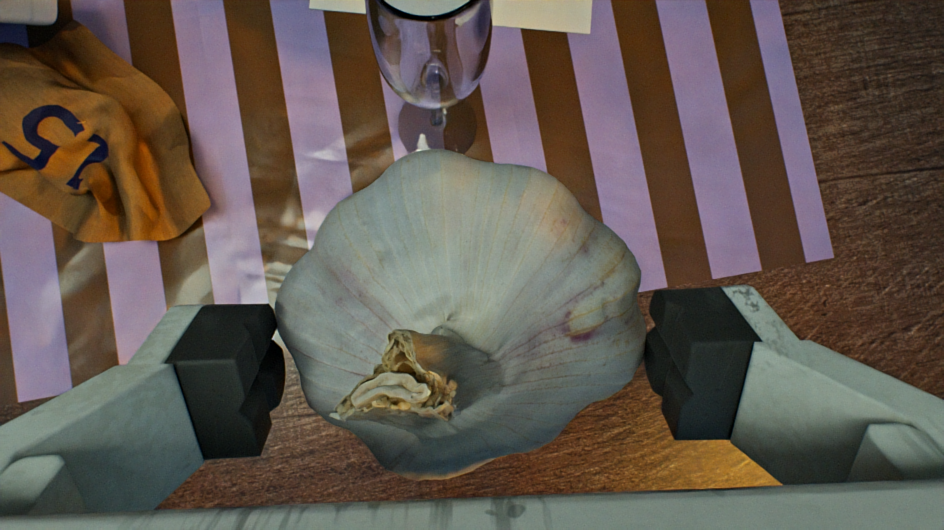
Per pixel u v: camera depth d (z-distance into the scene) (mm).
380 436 90
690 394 85
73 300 427
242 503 420
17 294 426
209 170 436
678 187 446
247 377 84
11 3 328
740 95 453
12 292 426
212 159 437
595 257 90
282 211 436
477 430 83
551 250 84
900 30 462
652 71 452
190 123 439
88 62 412
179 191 415
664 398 93
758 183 448
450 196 86
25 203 427
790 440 79
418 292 83
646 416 434
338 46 446
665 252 442
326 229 92
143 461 78
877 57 460
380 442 91
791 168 450
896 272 447
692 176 447
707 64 454
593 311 87
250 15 446
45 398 422
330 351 88
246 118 440
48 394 421
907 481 50
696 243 444
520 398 83
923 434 63
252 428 86
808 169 450
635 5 456
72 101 392
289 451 424
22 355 423
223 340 84
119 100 435
